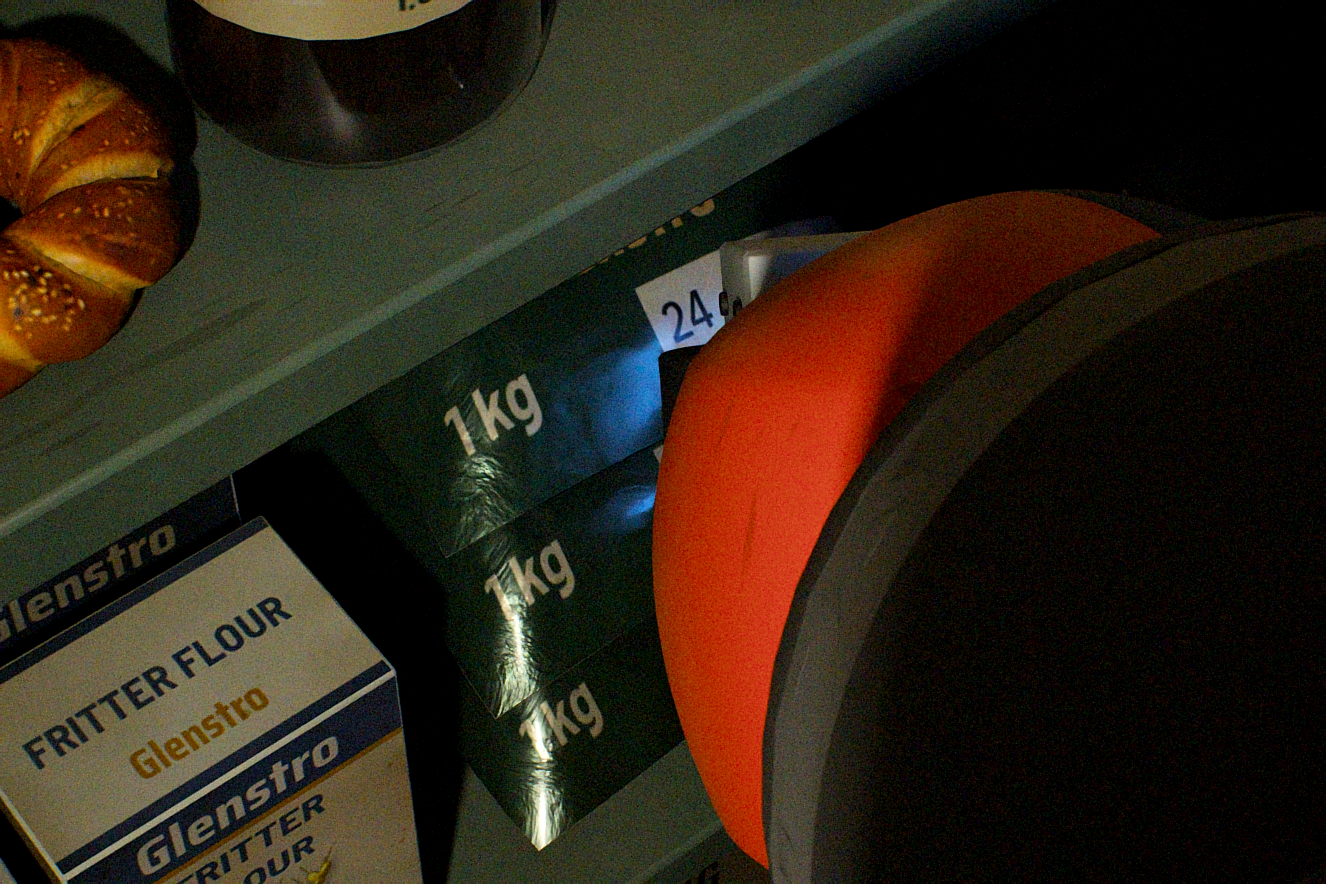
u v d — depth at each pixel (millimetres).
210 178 693
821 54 726
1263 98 1063
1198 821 213
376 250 678
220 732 814
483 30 676
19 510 625
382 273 673
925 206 1085
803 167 1149
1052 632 232
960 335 411
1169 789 215
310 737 821
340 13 645
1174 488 233
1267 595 217
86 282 641
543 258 695
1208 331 249
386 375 683
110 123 661
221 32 665
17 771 804
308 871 878
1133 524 233
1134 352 254
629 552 938
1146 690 220
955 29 755
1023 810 225
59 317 634
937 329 412
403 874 925
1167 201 1035
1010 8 767
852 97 743
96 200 646
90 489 634
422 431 867
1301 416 230
